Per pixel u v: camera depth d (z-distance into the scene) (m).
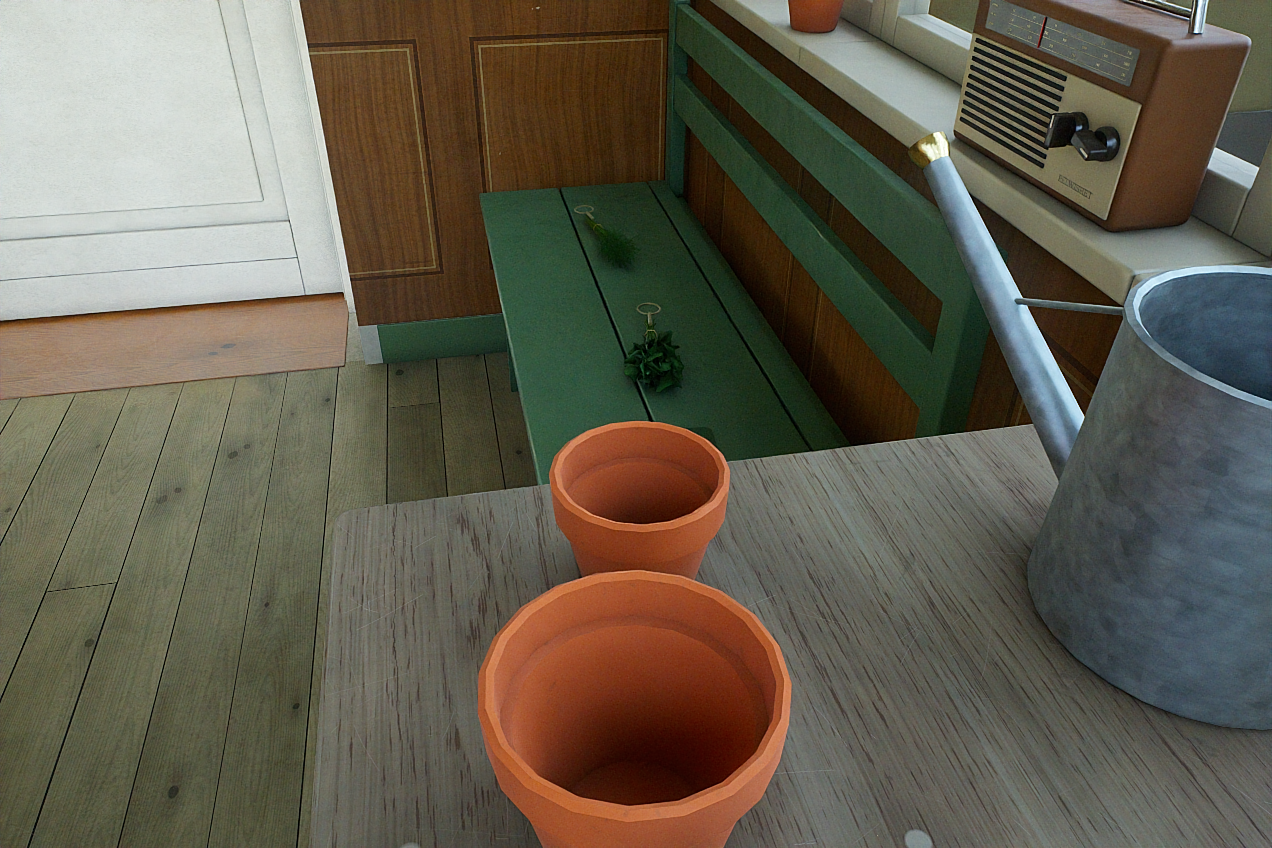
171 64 2.078
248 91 2.147
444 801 0.370
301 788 1.277
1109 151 0.722
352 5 1.757
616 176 2.048
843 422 1.385
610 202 1.804
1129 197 0.732
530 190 1.852
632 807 0.270
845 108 1.258
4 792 1.270
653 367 1.260
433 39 1.818
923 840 0.358
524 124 1.944
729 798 0.275
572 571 0.476
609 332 1.391
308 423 1.981
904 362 0.978
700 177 1.990
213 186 2.240
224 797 1.265
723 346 1.360
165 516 1.734
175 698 1.398
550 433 1.179
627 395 1.252
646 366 1.261
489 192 2.009
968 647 0.437
